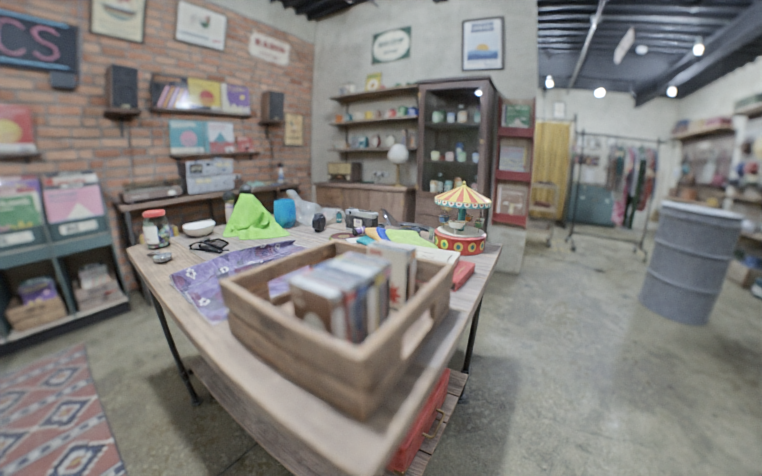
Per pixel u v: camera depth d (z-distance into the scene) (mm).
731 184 2162
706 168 2793
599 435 737
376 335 236
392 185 2337
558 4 2049
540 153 4352
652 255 1663
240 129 2333
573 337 1384
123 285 1278
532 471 653
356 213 923
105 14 1053
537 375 1114
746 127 2023
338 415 230
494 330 1516
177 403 797
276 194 2857
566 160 4147
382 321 342
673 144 3886
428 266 437
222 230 898
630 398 873
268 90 2345
